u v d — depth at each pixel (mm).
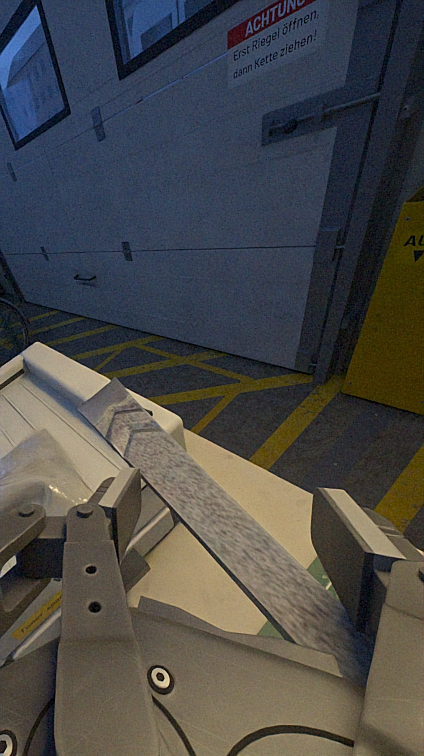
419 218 770
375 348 1030
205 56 941
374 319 980
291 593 82
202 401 1498
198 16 892
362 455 1050
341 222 940
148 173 1339
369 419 1121
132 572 345
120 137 1333
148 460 130
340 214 930
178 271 1556
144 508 342
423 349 931
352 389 1180
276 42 809
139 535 363
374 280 1030
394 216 900
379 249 952
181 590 363
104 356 2130
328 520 86
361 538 70
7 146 1995
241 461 446
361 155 820
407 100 696
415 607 51
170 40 978
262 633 308
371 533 72
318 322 1181
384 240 945
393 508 916
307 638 75
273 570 87
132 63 1106
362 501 959
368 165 798
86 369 430
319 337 1215
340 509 82
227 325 1532
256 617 320
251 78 891
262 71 864
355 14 693
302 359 1313
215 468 454
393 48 662
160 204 1391
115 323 2355
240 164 1049
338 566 80
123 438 145
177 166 1221
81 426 400
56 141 1637
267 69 854
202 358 1717
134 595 379
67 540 78
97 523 84
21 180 2116
